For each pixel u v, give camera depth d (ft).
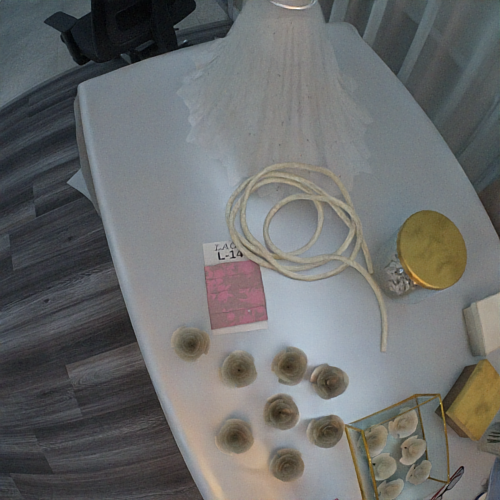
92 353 4.330
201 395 1.899
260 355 1.978
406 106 2.566
